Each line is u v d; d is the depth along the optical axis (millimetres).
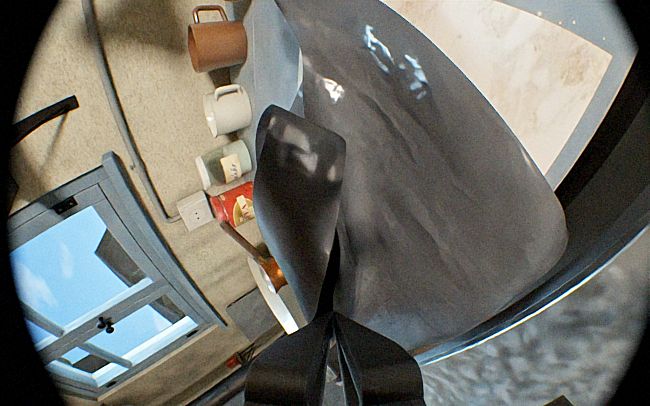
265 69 320
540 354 172
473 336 273
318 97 183
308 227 105
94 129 295
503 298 176
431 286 224
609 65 62
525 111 108
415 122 165
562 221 124
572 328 139
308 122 103
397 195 217
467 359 267
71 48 197
